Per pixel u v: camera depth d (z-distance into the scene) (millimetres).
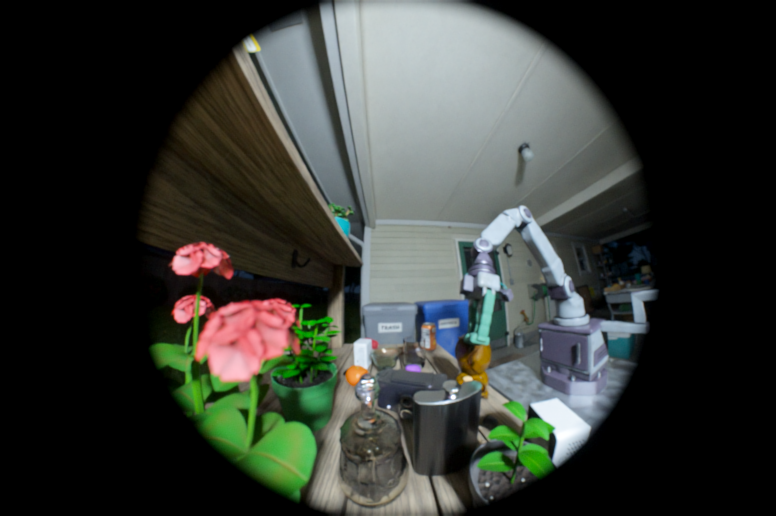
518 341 1860
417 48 439
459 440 100
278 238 290
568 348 267
